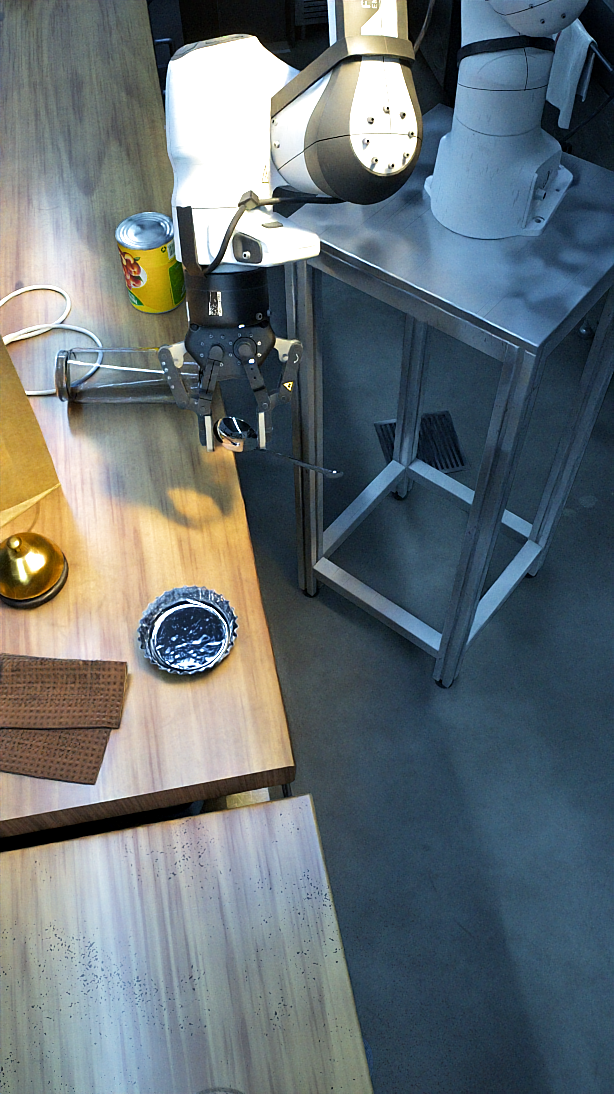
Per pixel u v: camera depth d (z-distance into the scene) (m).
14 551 0.884
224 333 0.810
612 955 1.571
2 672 0.853
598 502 2.144
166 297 1.137
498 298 1.114
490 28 1.015
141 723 0.832
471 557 1.479
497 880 1.651
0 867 0.807
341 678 1.894
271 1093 0.701
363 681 1.889
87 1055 0.718
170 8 3.647
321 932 0.770
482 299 1.113
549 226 1.196
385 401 2.345
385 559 2.064
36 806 0.788
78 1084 0.706
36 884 0.798
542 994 1.538
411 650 1.929
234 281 0.765
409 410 1.892
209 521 0.963
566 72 2.069
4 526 0.964
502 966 1.566
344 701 1.864
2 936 0.772
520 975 1.557
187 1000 0.741
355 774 1.774
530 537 1.915
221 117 0.703
